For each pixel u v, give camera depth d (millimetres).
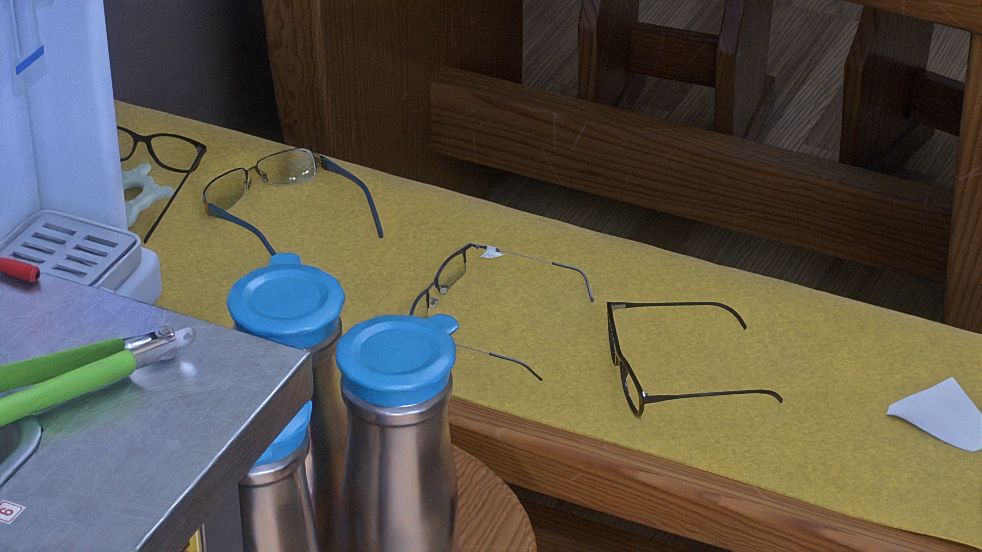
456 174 2904
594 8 2941
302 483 1627
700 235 2955
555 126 2711
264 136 2923
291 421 1586
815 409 2005
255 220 2234
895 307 2833
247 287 1710
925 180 3058
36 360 1413
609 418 1995
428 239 2207
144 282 1901
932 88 3008
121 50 2555
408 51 2675
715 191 2662
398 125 2703
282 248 2197
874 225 2593
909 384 2033
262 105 2896
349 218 2236
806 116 3185
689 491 1928
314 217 2238
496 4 2882
